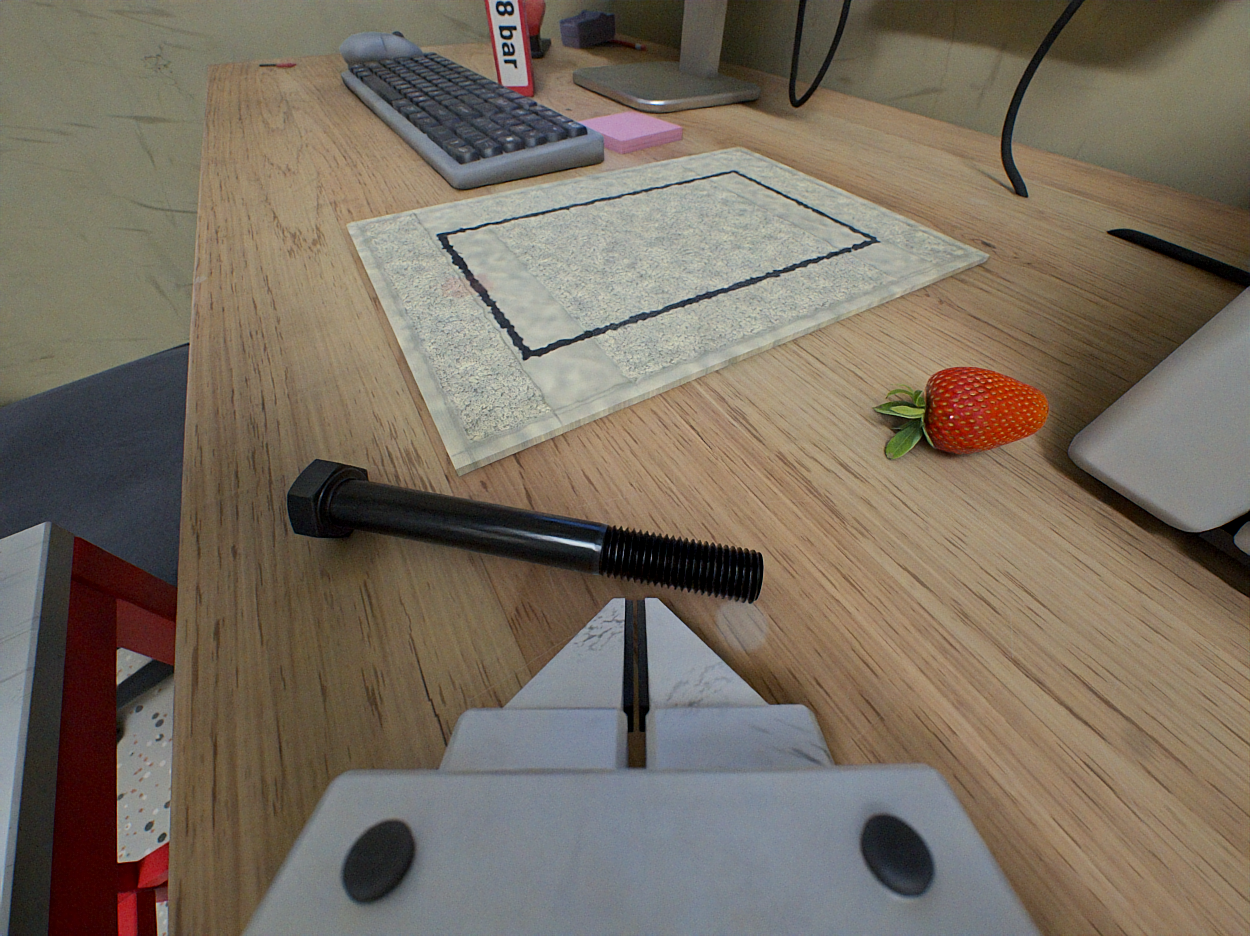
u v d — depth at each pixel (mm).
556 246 266
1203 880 92
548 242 270
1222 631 127
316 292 237
